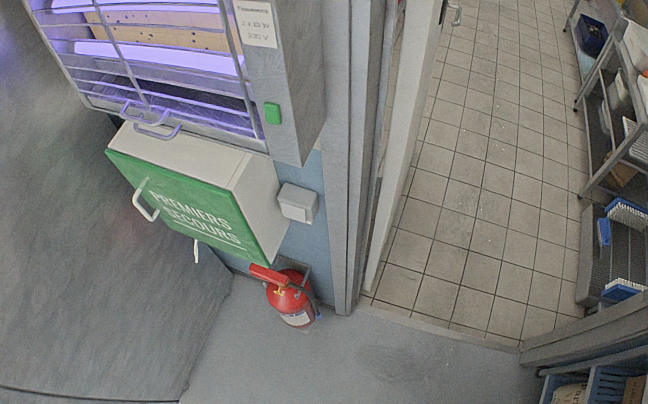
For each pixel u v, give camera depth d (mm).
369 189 792
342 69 425
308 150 480
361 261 1196
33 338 591
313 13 344
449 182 2076
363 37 382
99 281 813
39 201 573
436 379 1568
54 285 652
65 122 591
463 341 1647
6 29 375
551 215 1948
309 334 1704
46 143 557
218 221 700
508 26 2837
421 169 2123
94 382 831
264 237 786
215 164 598
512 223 1937
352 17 362
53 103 545
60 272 668
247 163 599
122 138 639
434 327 1692
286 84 349
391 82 2467
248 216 669
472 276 1807
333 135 546
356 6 348
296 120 402
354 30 377
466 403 1496
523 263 1821
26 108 483
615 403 1239
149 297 1063
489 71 2527
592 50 2439
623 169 1778
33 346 591
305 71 379
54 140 576
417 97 670
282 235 907
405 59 565
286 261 1285
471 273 1815
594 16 3086
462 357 1610
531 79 2496
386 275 1834
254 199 673
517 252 1853
